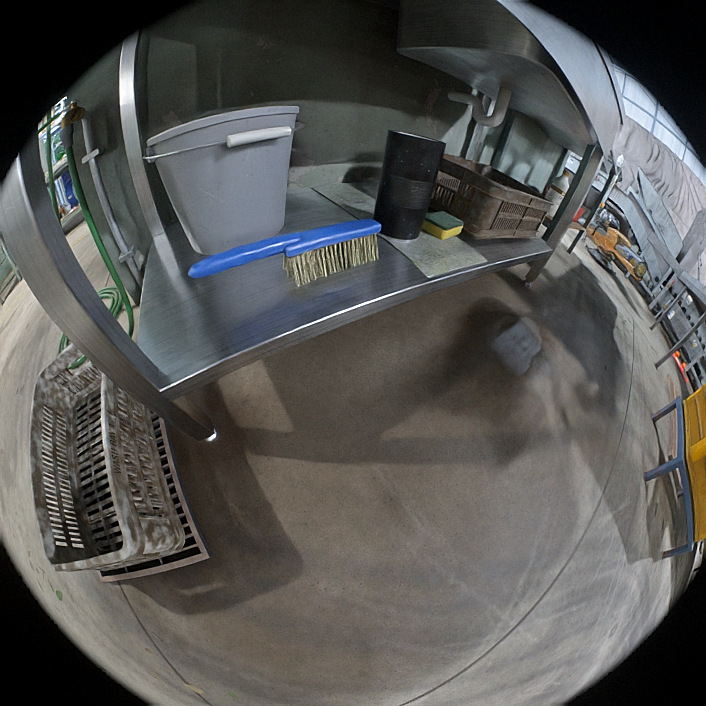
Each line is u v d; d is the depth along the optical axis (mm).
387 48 249
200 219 279
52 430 201
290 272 322
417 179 306
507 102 278
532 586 256
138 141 191
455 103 471
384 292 330
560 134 487
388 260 377
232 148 201
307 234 287
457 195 447
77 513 177
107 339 130
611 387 570
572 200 451
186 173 204
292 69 255
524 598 243
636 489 350
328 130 455
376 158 598
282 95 313
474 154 656
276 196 326
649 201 833
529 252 529
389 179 322
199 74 159
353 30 176
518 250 515
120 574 167
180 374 227
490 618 228
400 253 395
